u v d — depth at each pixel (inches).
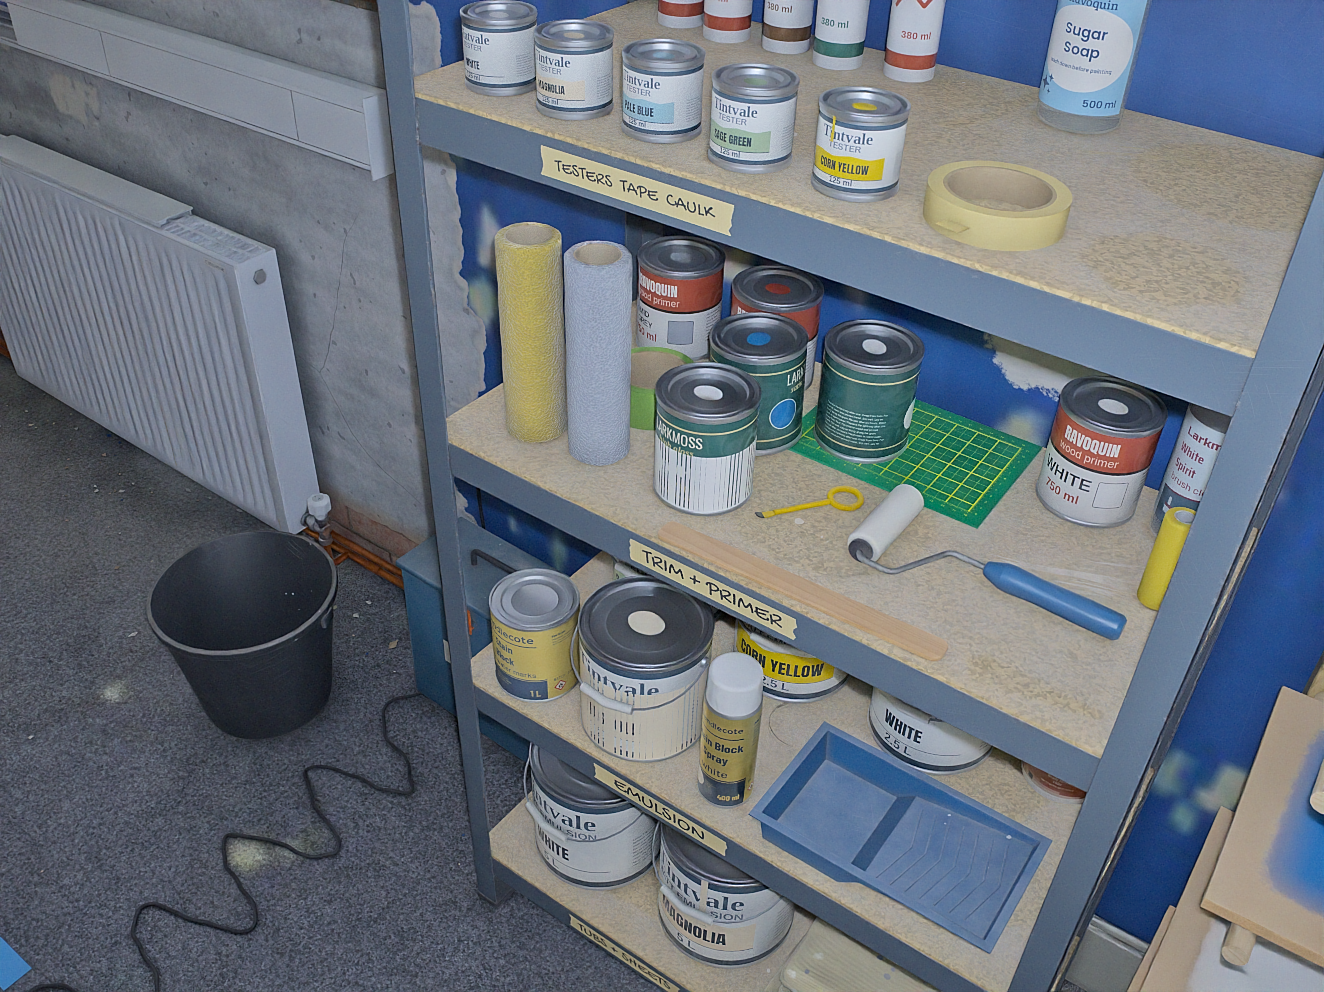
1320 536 47.13
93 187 85.08
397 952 68.81
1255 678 52.09
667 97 37.14
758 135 35.53
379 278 75.77
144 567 94.93
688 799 54.17
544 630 55.68
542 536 78.98
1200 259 32.53
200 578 82.22
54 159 89.13
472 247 69.02
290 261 80.81
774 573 43.88
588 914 65.54
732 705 49.74
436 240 70.62
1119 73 38.60
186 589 81.34
